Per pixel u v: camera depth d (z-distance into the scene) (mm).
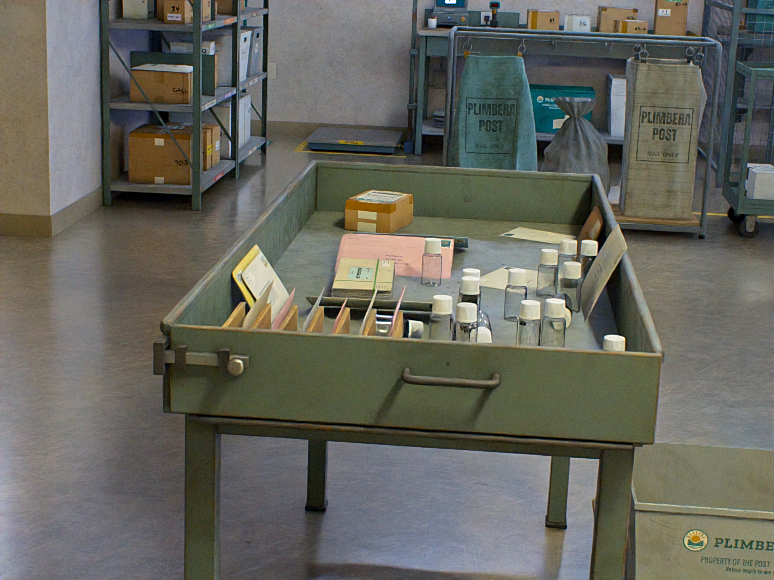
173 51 7635
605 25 9221
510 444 1970
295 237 3048
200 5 6865
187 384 1912
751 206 6889
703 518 2485
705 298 5727
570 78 9659
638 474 2811
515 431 1886
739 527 2484
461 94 6886
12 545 3194
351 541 3286
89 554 3164
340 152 9238
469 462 3816
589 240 2700
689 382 4602
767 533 2483
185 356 1886
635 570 2532
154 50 7942
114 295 5407
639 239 6842
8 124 6263
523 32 7205
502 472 3753
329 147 9234
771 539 2486
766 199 6878
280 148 9308
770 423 4231
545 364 1860
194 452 2004
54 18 6246
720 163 8403
